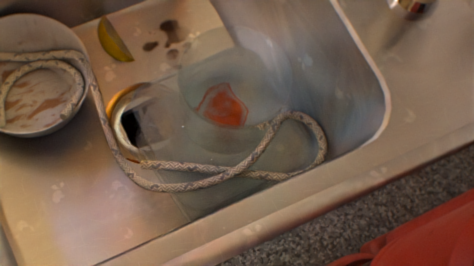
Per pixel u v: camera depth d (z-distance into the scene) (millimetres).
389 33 443
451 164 418
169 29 641
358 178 407
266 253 391
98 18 638
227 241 387
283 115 519
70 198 581
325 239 396
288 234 395
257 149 505
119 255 383
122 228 575
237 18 614
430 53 440
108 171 591
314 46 498
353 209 403
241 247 387
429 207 407
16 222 570
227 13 631
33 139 596
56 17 609
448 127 423
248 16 589
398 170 410
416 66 436
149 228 577
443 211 297
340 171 408
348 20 444
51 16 604
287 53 545
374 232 400
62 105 604
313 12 479
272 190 401
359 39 440
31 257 561
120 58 623
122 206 582
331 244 395
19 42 595
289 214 395
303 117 534
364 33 442
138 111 628
